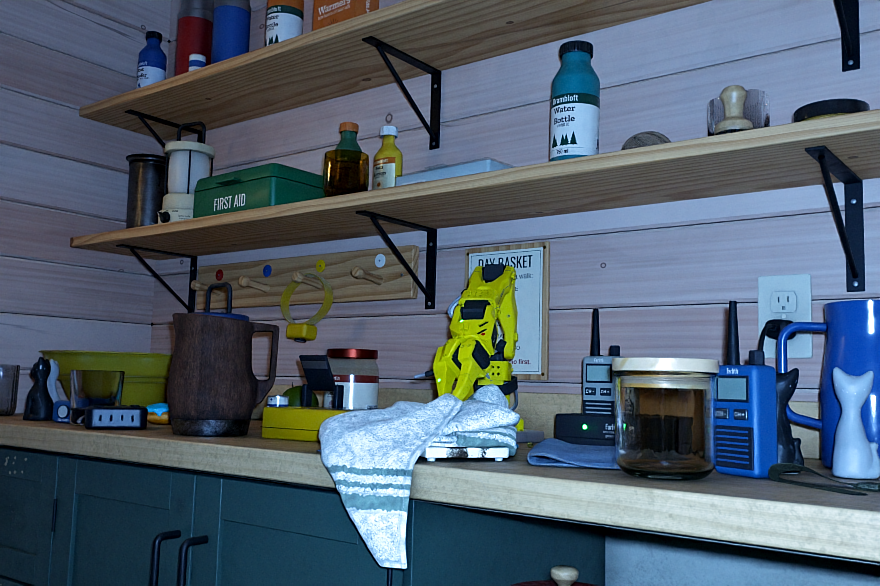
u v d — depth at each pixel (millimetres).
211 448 1095
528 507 802
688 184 1177
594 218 1371
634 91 1350
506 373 1246
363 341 1653
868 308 952
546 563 1151
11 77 1843
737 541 684
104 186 2004
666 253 1290
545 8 1321
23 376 1835
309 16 1843
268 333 1824
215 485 1110
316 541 1000
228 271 1892
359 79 1650
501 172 1205
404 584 932
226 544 1096
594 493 762
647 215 1315
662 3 1294
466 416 983
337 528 972
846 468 865
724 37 1269
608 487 755
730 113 1076
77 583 1295
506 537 1077
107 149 2014
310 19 1840
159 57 1962
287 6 1672
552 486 789
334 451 941
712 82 1273
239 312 1889
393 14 1365
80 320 1944
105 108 1876
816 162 1050
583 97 1250
